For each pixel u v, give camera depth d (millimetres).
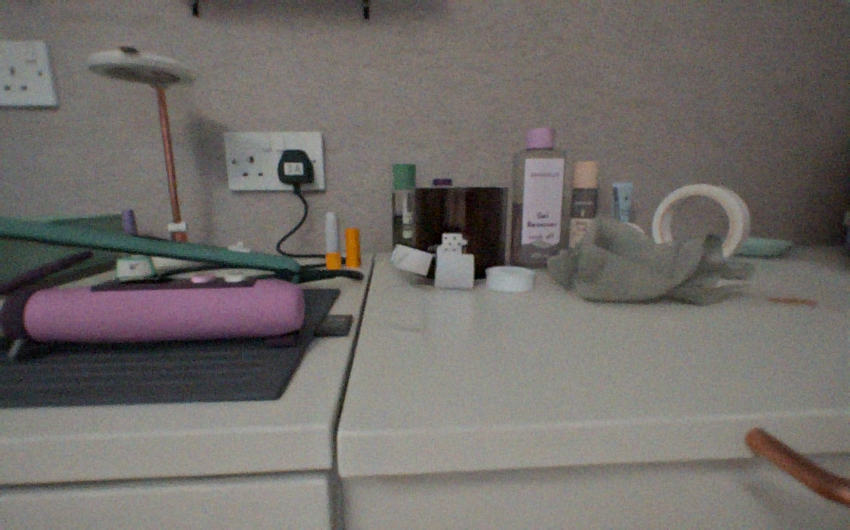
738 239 461
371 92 614
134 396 192
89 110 595
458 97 623
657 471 211
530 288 400
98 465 171
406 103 620
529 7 604
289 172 598
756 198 686
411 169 575
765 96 652
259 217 641
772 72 645
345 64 604
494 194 431
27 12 565
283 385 204
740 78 644
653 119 648
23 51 567
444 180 592
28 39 572
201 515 178
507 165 649
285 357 235
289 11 585
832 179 687
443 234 396
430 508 207
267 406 190
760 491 217
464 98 624
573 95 633
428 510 207
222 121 609
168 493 175
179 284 234
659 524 218
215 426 174
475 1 598
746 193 683
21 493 172
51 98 581
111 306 226
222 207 634
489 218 434
